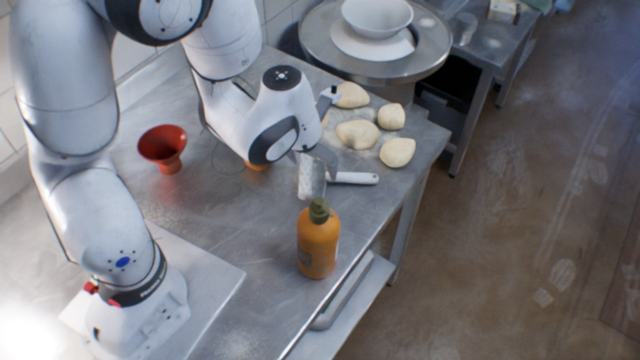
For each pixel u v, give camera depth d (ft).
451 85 7.498
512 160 7.696
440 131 3.982
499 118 8.304
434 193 7.249
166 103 4.142
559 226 6.904
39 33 1.408
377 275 5.661
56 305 2.957
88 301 2.951
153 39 1.482
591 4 10.904
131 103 4.109
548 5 6.439
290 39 5.889
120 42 3.766
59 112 1.586
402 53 4.800
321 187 3.594
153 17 1.412
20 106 1.610
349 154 3.803
